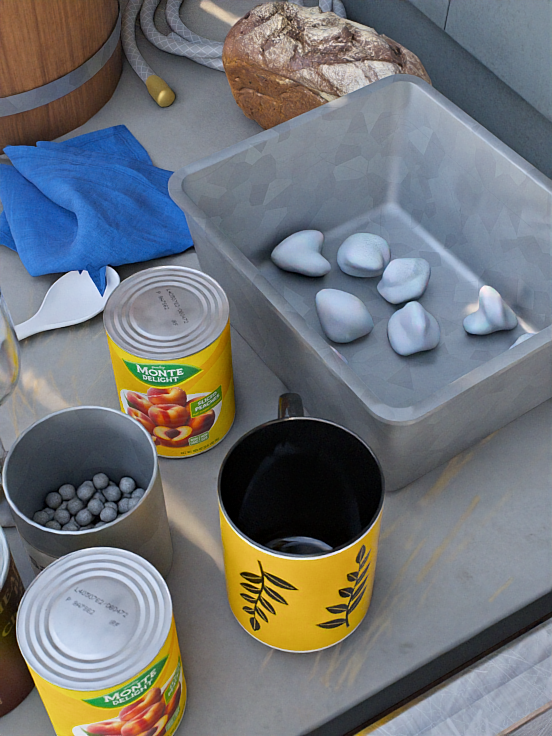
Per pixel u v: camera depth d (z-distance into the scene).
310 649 0.618
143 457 0.639
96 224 0.804
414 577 0.664
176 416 0.683
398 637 0.640
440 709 0.571
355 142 0.804
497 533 0.683
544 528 0.685
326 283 0.815
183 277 0.681
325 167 0.801
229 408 0.717
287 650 0.620
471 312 0.795
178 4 1.031
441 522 0.688
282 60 0.841
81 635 0.534
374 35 0.846
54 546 0.584
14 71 0.856
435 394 0.613
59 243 0.825
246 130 0.932
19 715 0.613
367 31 0.860
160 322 0.658
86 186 0.837
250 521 0.642
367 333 0.774
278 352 0.722
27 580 0.666
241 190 0.767
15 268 0.831
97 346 0.782
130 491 0.666
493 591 0.658
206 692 0.620
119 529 0.581
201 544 0.680
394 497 0.700
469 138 0.762
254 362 0.771
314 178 0.801
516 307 0.788
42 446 0.631
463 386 0.616
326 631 0.605
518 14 0.888
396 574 0.666
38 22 0.836
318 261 0.803
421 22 1.023
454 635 0.640
